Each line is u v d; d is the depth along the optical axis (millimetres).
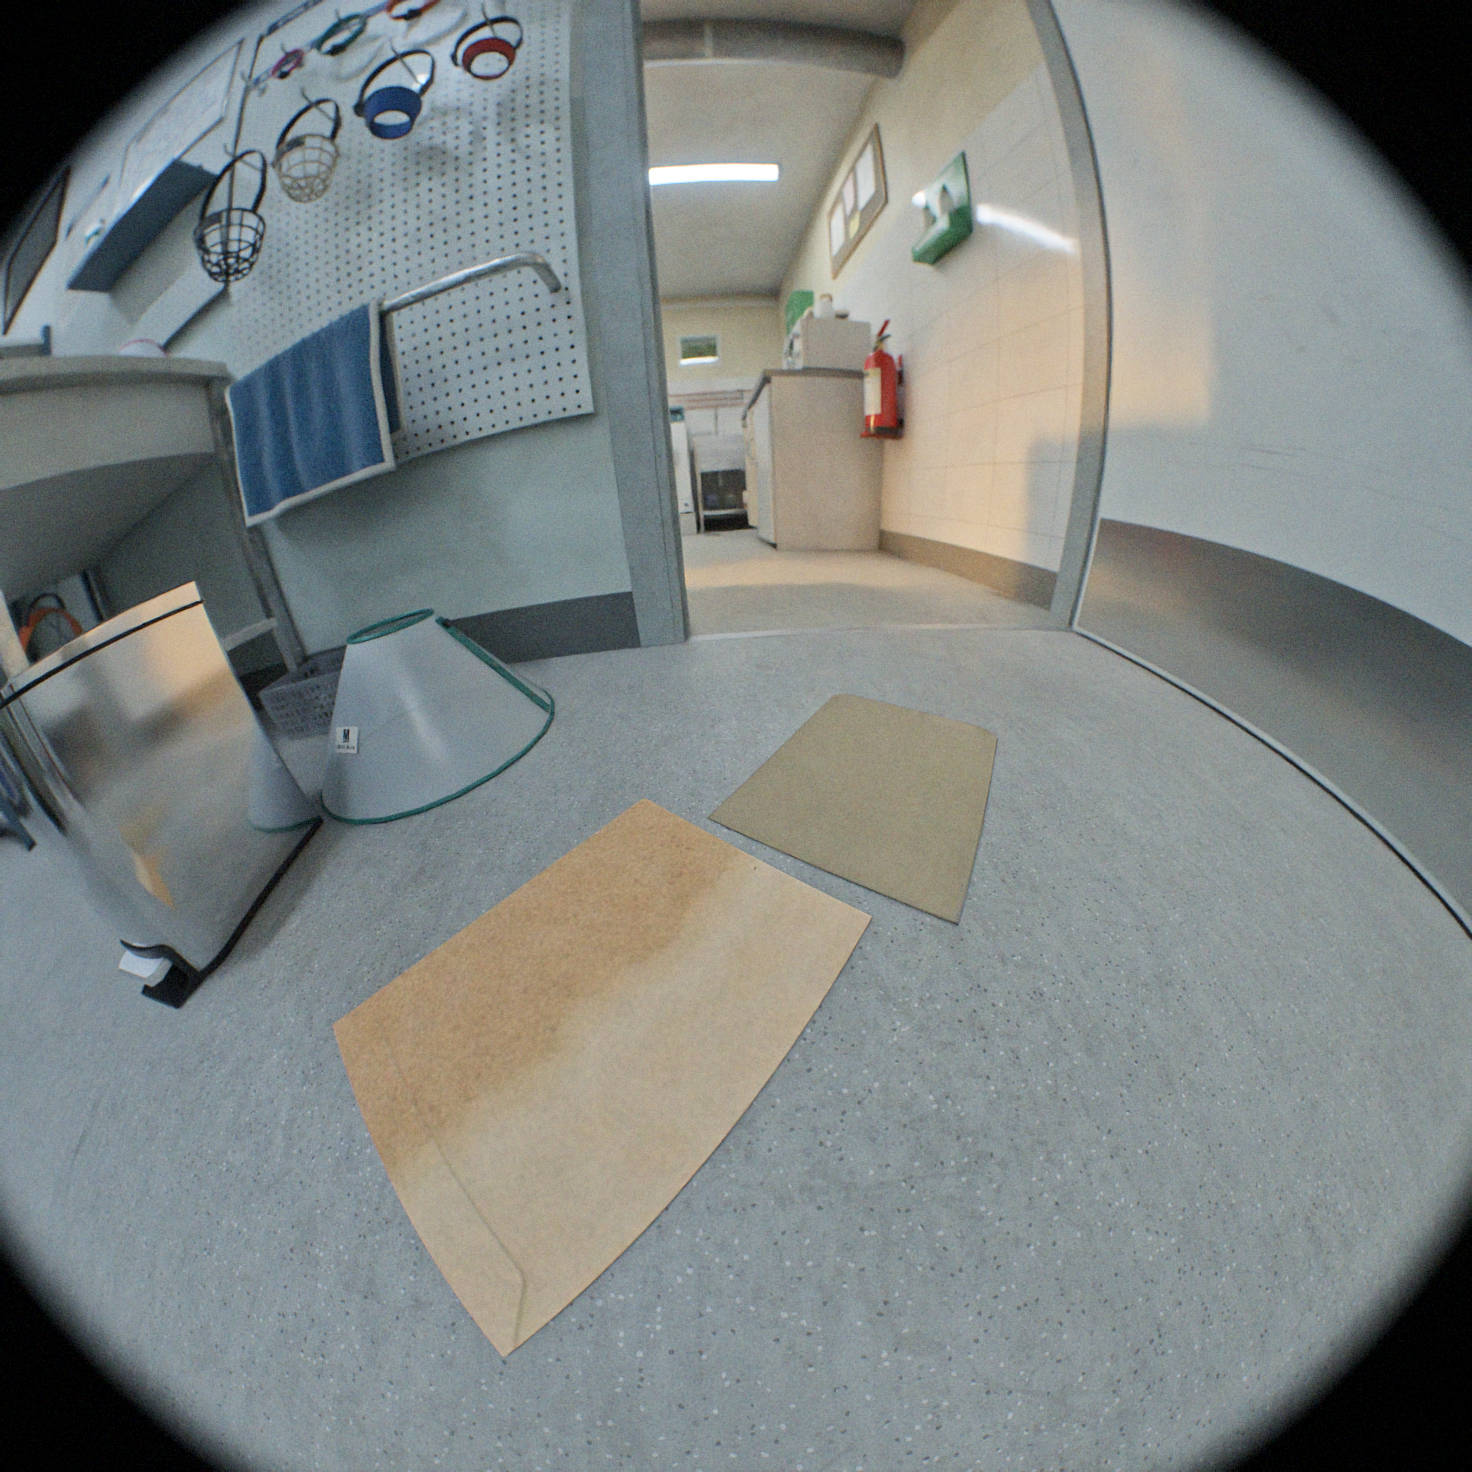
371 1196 106
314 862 312
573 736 492
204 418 337
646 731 489
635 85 196
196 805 206
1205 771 329
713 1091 172
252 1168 90
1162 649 534
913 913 255
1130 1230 72
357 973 220
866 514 1883
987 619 837
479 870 310
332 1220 88
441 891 290
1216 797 292
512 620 714
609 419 543
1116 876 247
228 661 248
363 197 223
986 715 471
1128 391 443
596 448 571
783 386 1538
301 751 525
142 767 156
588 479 598
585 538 652
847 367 1497
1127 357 409
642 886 291
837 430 1654
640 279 421
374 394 368
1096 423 568
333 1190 101
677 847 323
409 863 316
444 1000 209
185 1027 143
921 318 1085
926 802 343
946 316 952
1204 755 354
